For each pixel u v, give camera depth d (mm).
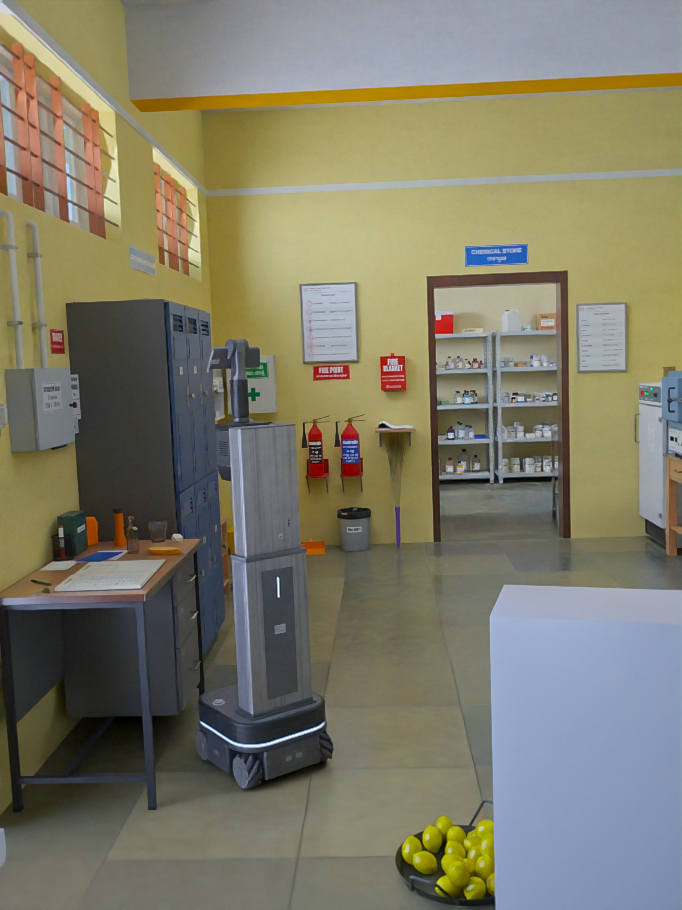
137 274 5096
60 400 3501
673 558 6545
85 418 3959
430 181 7132
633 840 1376
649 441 6977
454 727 3694
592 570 6274
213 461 4780
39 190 3694
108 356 3926
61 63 3971
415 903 2509
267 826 2957
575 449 7323
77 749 3615
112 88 4723
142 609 3023
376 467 7402
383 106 7102
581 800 1392
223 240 7259
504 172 7118
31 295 3529
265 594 3215
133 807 3119
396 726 3726
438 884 2430
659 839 1365
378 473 7407
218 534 4871
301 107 7098
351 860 2737
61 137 3955
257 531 3198
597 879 1399
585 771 1385
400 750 3495
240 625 3230
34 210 3588
